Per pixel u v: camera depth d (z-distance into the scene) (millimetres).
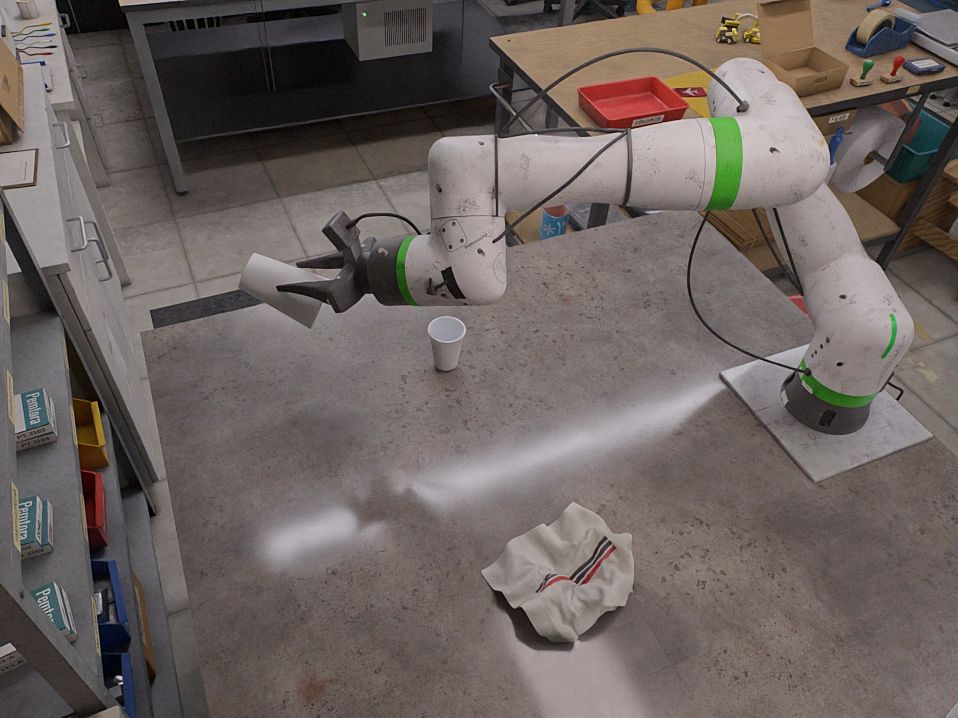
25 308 1649
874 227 3000
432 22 4150
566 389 1418
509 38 2486
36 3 2849
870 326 1207
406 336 1498
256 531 1182
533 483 1268
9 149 1896
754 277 1675
